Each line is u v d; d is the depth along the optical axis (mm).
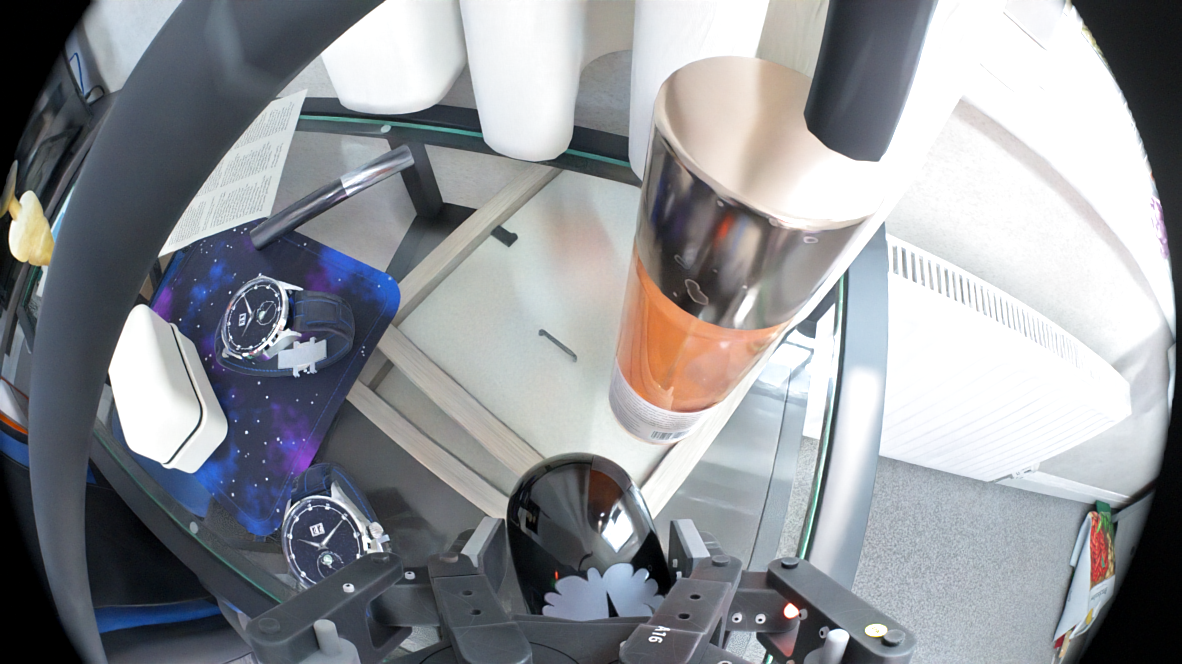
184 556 198
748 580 119
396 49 204
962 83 127
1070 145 201
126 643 171
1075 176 201
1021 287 387
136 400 171
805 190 77
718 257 91
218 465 223
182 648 246
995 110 216
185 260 279
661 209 95
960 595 796
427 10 195
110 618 187
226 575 198
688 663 67
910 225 406
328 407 239
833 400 244
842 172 79
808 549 215
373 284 268
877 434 234
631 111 201
